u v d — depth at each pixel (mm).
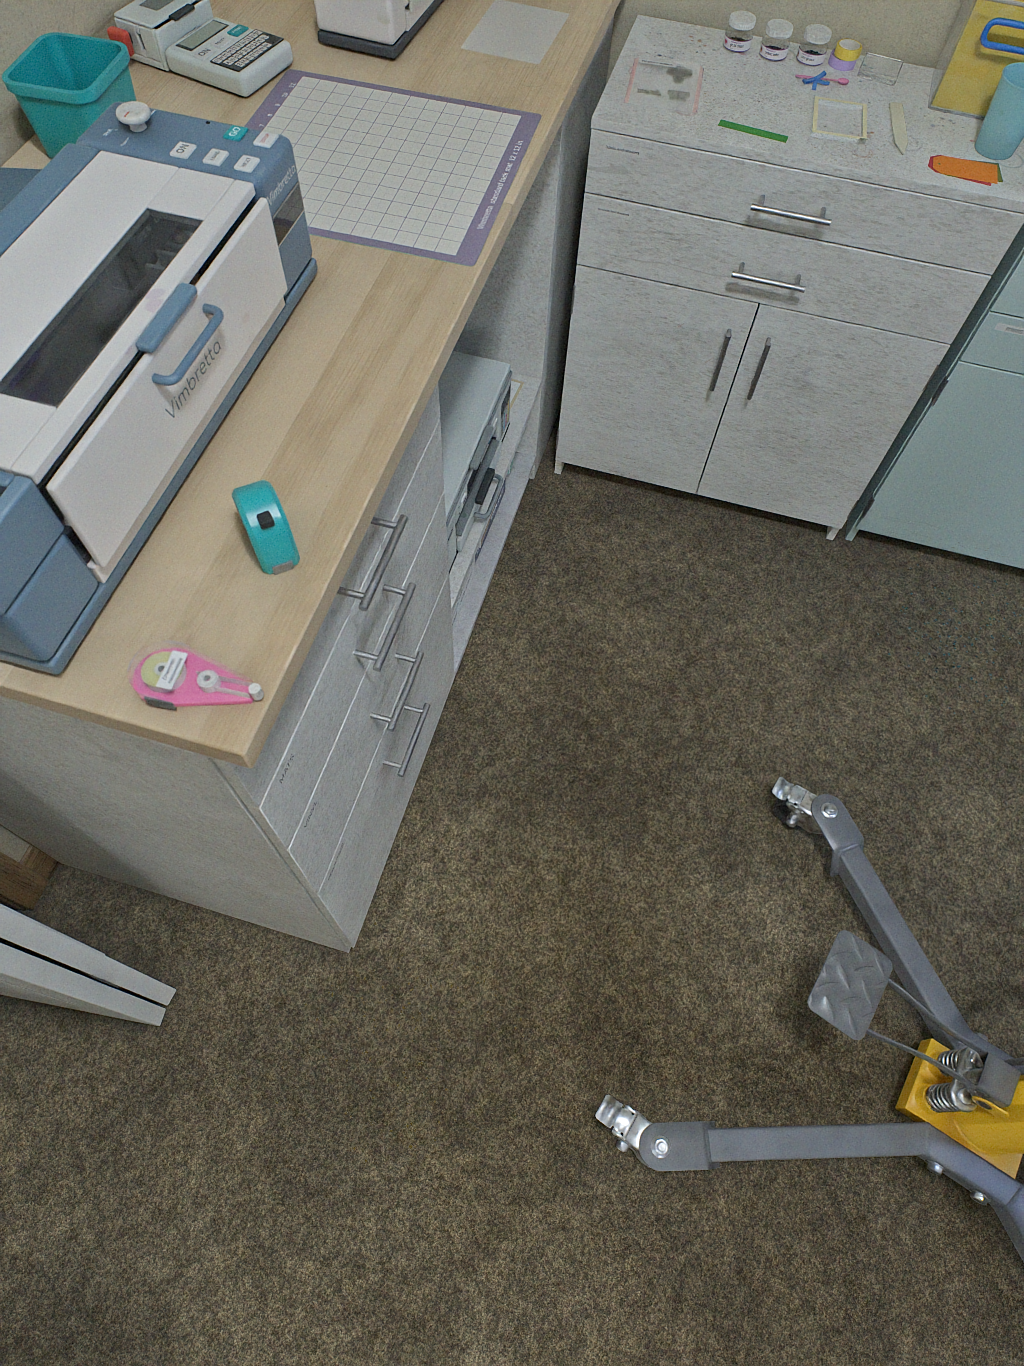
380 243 953
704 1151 1226
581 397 1748
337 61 1140
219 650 691
